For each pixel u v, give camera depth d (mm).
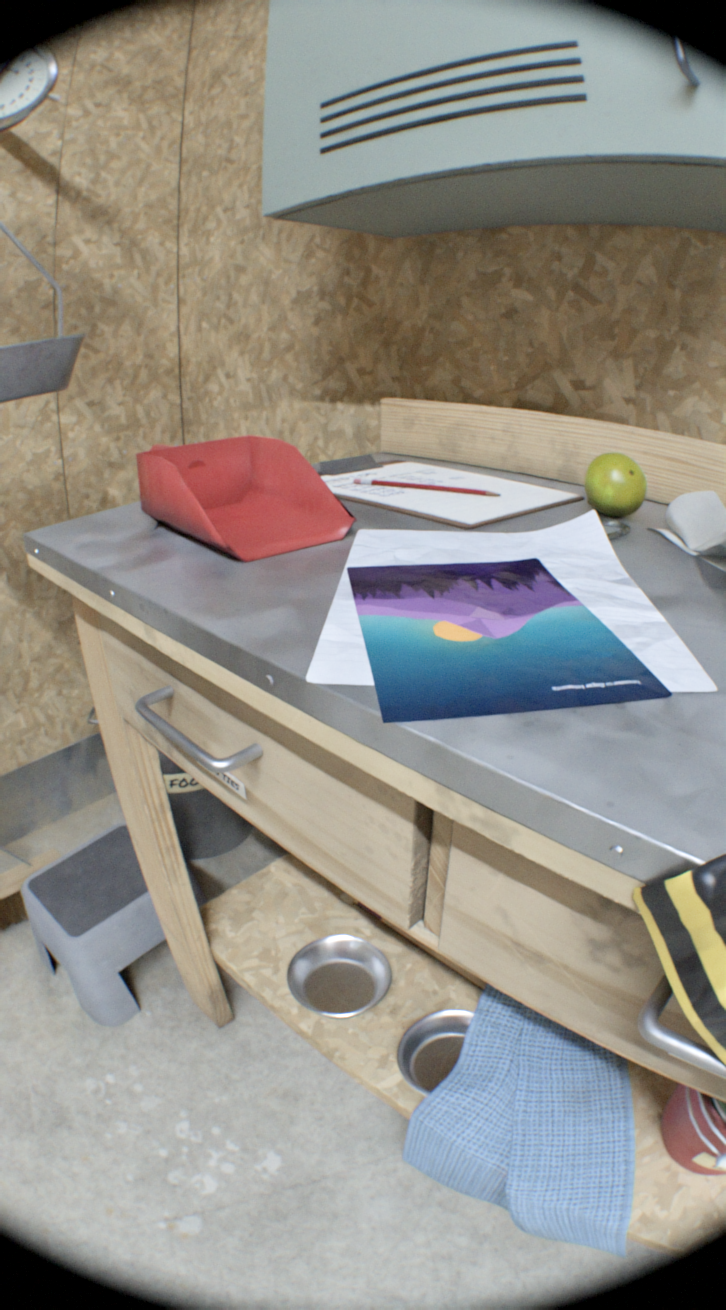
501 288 771
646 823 210
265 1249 563
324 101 532
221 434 1334
